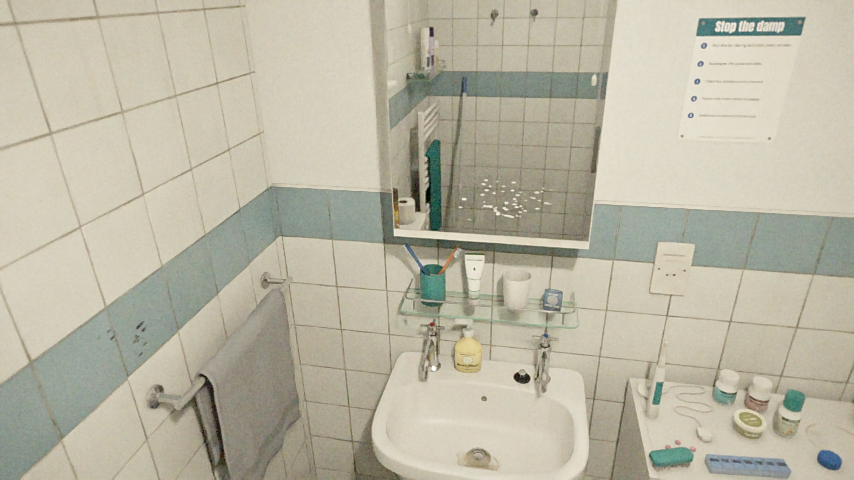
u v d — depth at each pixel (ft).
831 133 3.876
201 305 4.004
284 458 5.623
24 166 2.552
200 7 3.761
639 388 4.737
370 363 5.592
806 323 4.485
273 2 4.270
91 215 2.954
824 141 3.906
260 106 4.652
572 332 4.962
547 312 4.436
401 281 5.100
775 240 4.254
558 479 3.976
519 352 5.169
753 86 3.842
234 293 4.443
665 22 3.791
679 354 4.837
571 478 3.998
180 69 3.596
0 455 2.537
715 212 4.255
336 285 5.276
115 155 3.093
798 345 4.579
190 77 3.703
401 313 5.253
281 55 4.435
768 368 4.722
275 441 4.692
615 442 5.392
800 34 3.659
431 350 4.873
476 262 4.596
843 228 4.117
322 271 5.232
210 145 3.980
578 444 4.273
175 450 3.821
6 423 2.555
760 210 4.175
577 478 4.042
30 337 2.643
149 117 3.340
